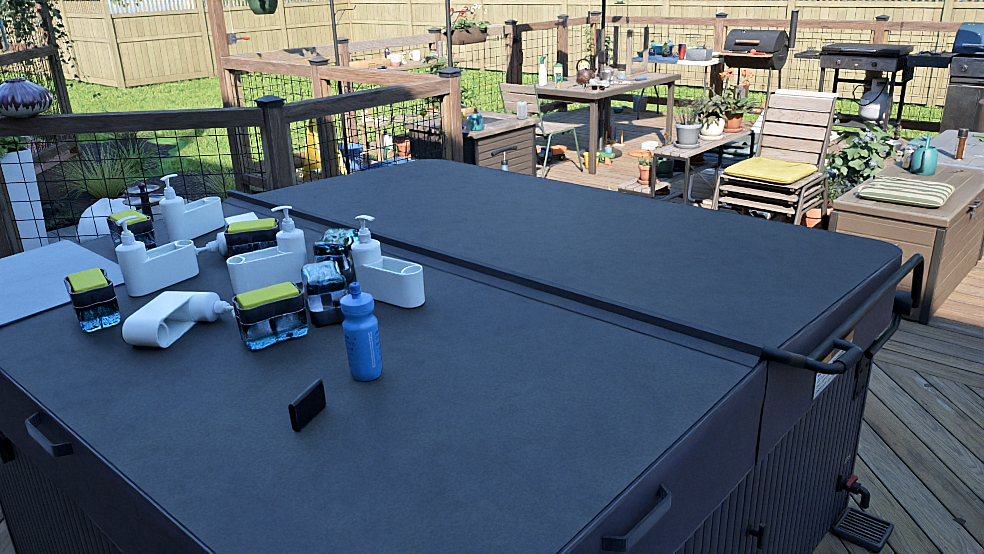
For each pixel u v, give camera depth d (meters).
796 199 4.395
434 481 1.336
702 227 2.583
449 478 1.341
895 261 2.287
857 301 2.066
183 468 1.415
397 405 1.563
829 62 7.814
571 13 15.867
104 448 1.489
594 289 2.046
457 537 1.208
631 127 9.106
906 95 12.182
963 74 7.094
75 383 1.725
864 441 3.075
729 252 2.328
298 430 1.492
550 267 2.209
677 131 4.771
